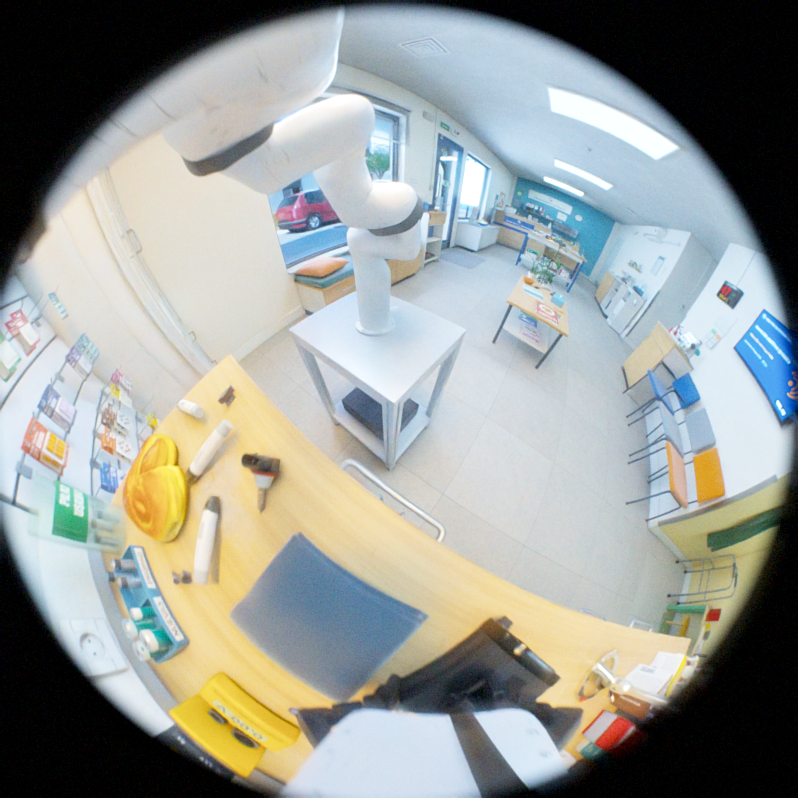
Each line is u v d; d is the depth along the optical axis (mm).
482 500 968
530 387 1384
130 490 104
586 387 1419
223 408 217
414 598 123
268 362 1487
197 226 578
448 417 1237
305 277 1430
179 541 122
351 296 700
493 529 880
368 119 68
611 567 594
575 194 2138
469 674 58
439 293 2089
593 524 801
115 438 199
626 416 1241
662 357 844
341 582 126
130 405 319
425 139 1080
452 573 134
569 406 1297
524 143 960
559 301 1282
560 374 1483
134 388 402
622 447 1075
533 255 2866
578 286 3296
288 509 161
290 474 179
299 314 1797
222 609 94
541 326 1581
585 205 2392
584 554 709
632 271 1761
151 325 401
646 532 626
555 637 76
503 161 2189
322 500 168
